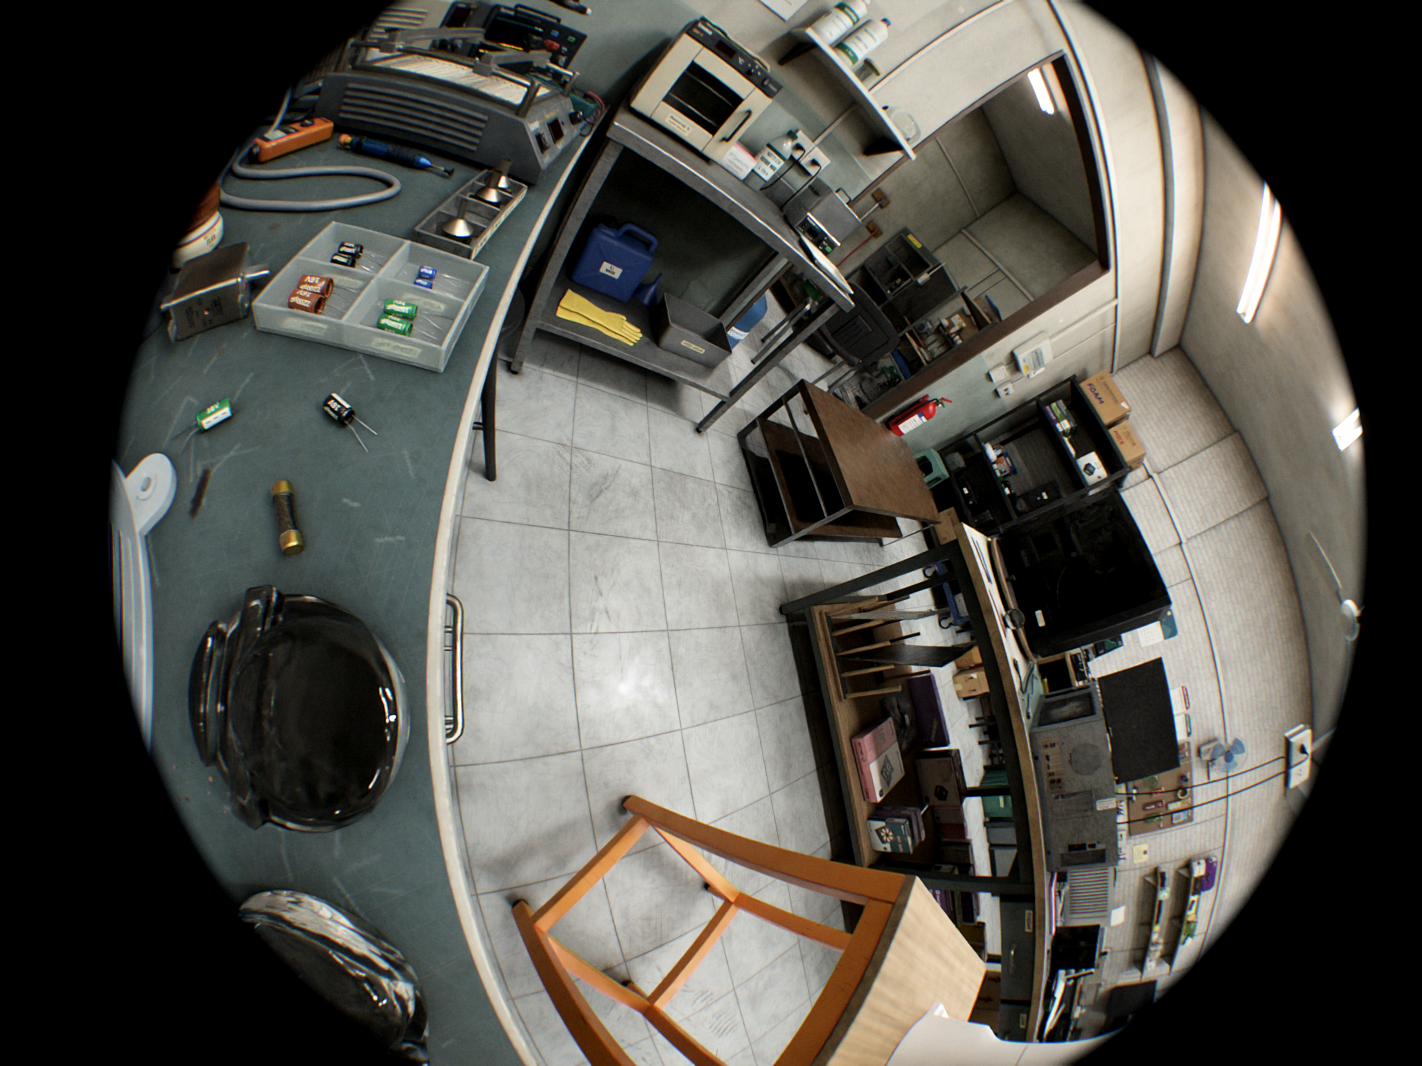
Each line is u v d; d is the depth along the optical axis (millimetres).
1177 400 1778
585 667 865
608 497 1117
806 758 1212
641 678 953
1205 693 1413
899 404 2429
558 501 995
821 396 1492
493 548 821
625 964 546
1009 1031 343
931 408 2304
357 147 131
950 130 2194
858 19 429
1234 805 863
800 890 939
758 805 1004
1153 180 687
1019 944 508
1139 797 1591
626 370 1399
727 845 482
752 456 1692
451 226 178
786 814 1052
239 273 61
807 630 1503
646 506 1205
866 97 643
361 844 71
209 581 60
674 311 1266
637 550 1114
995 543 1074
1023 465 2880
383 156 155
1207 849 891
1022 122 1593
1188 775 1318
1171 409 1828
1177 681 1630
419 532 137
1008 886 616
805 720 1287
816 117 800
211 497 66
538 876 564
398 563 126
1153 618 696
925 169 2646
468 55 261
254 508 83
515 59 172
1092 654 2234
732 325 1634
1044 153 1712
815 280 913
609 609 975
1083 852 532
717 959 671
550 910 459
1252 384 973
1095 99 465
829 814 1164
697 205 1074
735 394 1353
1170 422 1843
